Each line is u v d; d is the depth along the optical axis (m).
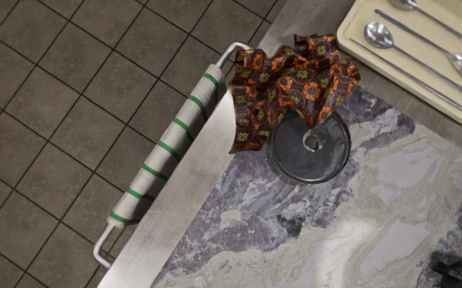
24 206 1.572
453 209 0.738
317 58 0.750
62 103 1.626
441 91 0.765
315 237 0.730
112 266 0.721
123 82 1.640
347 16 0.739
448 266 0.667
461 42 0.778
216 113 0.759
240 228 0.731
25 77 1.639
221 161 0.747
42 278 1.538
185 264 0.722
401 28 0.776
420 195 0.741
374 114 0.760
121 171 1.593
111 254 1.551
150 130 1.615
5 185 1.582
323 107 0.644
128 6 1.682
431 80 0.768
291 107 0.620
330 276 0.721
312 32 0.781
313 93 0.655
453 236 0.732
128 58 1.653
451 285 0.682
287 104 0.625
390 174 0.746
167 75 1.645
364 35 0.767
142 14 1.678
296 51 0.745
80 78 1.640
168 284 0.717
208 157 0.748
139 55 1.655
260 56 0.737
